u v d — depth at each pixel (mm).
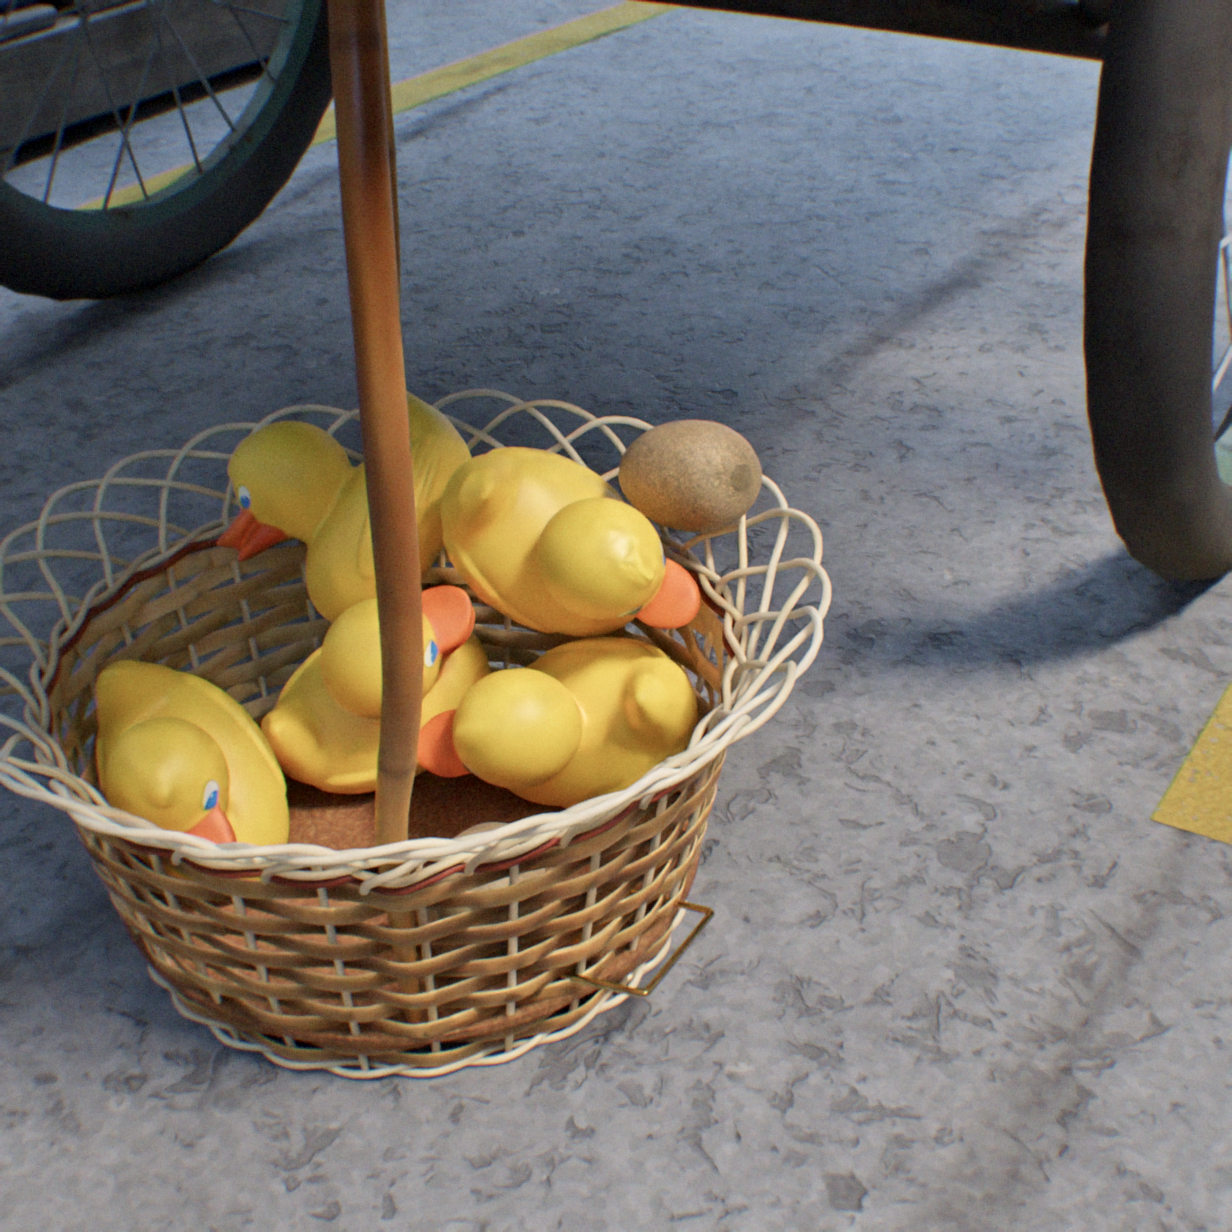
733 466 658
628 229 1363
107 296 1234
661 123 1616
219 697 661
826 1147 584
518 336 1183
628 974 638
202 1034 633
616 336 1180
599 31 1939
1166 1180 565
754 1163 578
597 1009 636
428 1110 601
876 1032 629
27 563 934
